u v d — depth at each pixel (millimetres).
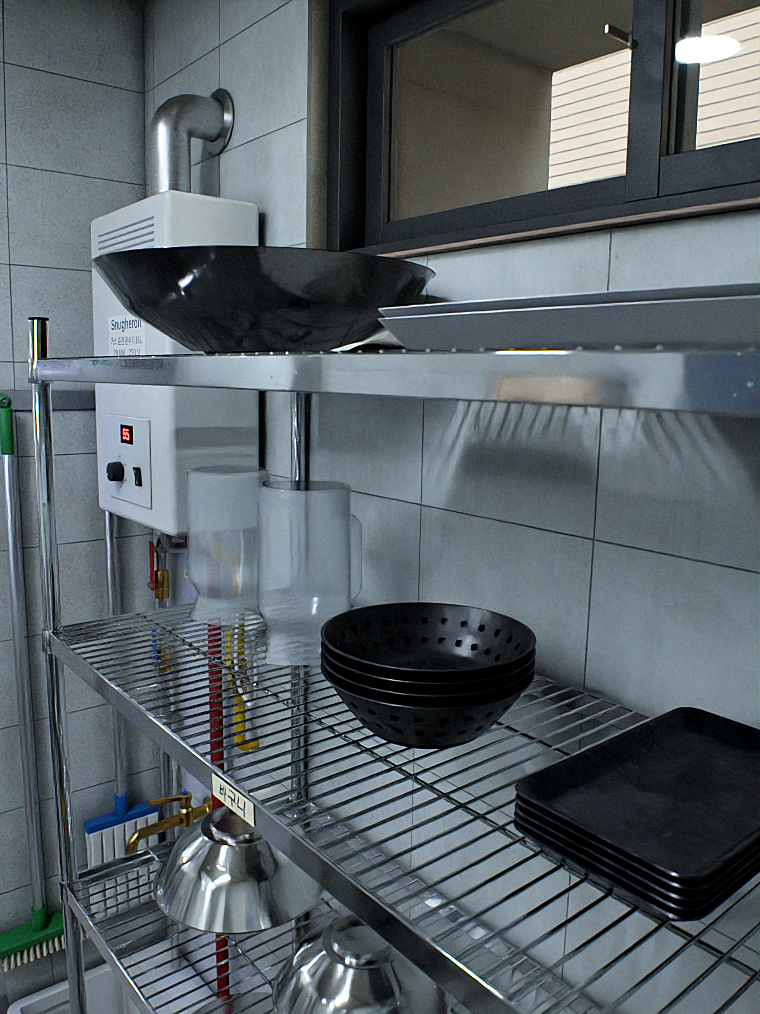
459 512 1100
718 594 816
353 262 841
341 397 1285
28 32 1586
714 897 514
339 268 839
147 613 1233
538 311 476
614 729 931
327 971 933
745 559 791
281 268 819
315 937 990
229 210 1358
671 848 560
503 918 1100
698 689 843
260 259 809
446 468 1112
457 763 1147
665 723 742
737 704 809
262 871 1128
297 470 1358
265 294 838
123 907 1931
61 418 1741
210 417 1389
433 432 1126
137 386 1435
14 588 1679
